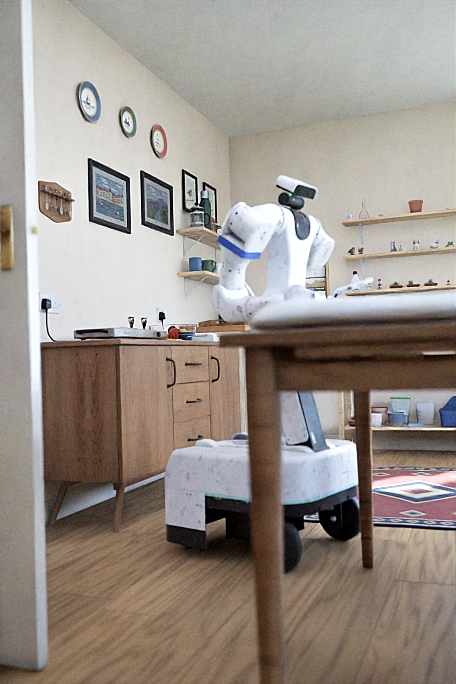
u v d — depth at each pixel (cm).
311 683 140.0
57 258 303.1
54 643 164.3
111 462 266.7
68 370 274.7
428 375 107.5
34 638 148.8
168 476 235.9
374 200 480.8
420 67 406.1
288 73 408.6
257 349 116.7
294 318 114.4
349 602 185.0
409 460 423.8
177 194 428.4
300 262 232.9
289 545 206.4
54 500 293.3
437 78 423.3
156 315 393.9
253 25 348.0
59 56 310.8
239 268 222.6
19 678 146.6
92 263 330.5
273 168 509.1
